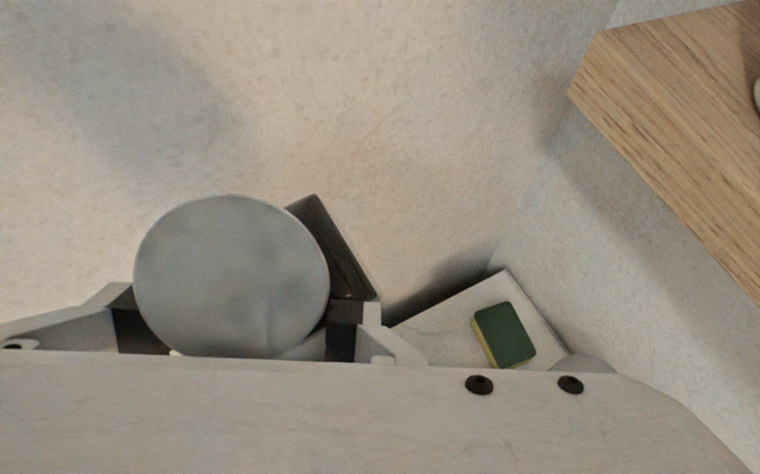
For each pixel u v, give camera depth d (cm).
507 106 44.0
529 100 45.5
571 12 38.4
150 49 22.0
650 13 39.3
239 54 24.7
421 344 64.1
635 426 8.8
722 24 27.1
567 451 7.8
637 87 22.2
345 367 8.7
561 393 9.3
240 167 30.9
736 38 26.8
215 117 26.8
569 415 8.7
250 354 10.3
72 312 9.8
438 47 32.8
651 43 23.7
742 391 49.0
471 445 7.4
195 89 24.8
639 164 24.0
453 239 62.1
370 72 31.0
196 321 9.9
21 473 5.4
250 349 10.3
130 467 5.8
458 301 68.9
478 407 8.3
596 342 65.4
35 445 5.8
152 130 25.2
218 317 10.1
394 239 52.1
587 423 8.6
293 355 61.5
